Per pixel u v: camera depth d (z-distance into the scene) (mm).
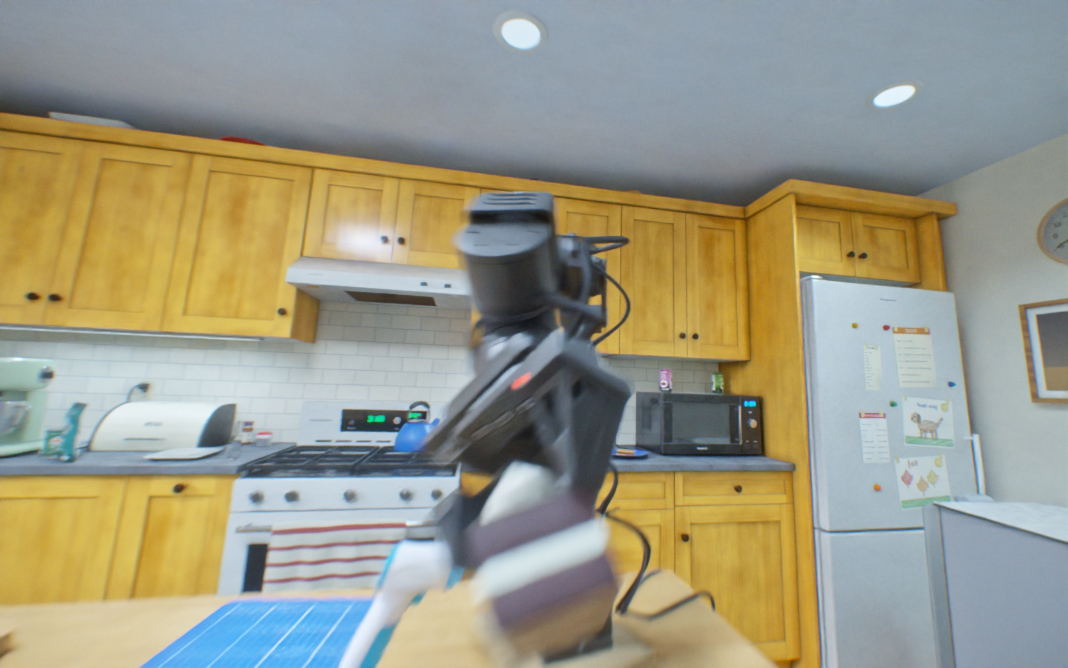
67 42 1613
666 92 1775
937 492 2001
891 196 2285
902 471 1980
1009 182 2152
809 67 1612
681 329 2345
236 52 1635
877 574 1878
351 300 2243
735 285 2464
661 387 2304
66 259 1820
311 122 2068
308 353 2248
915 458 2005
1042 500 1948
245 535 1524
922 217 2408
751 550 1953
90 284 1831
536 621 163
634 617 621
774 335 2231
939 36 1455
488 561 174
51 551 1455
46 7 1460
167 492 1538
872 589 1862
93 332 1872
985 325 2210
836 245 2319
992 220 2212
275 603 621
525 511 186
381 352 2321
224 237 1963
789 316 2135
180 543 1530
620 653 508
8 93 1926
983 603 1377
